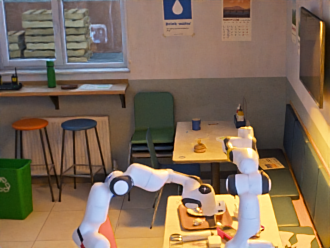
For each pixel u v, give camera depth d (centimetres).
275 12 686.8
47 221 628.7
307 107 567.5
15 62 695.5
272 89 709.5
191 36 688.6
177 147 591.3
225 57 696.9
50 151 692.4
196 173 615.4
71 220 630.5
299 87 611.3
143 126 700.9
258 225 334.7
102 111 705.2
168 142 667.0
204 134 628.8
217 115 713.9
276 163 636.2
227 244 339.3
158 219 631.5
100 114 706.0
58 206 663.1
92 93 663.8
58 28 688.3
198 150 574.2
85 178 723.8
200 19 684.3
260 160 644.9
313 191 505.1
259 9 685.0
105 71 691.5
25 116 701.8
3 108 698.0
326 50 474.8
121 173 352.9
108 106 704.1
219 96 708.2
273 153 667.9
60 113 703.1
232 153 354.9
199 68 698.5
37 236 597.8
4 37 687.6
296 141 595.9
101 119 697.3
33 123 662.6
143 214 642.9
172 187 710.6
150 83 699.9
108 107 704.4
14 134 706.5
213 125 657.9
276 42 695.6
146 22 681.9
